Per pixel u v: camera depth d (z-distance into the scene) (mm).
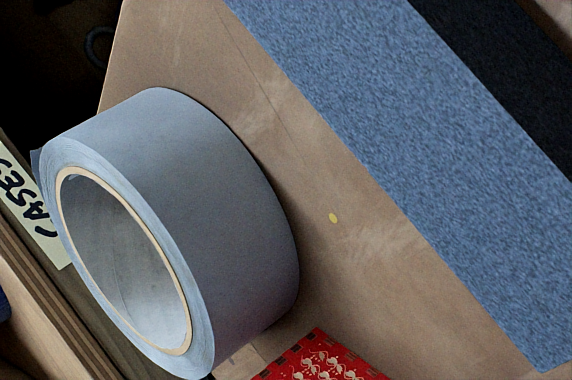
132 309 364
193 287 291
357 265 292
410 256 268
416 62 187
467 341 267
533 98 179
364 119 210
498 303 206
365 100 206
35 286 566
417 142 199
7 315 624
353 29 197
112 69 356
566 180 172
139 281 372
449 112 187
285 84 272
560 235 181
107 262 369
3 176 595
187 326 312
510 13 189
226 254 295
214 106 310
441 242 211
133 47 334
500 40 184
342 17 197
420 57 185
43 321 569
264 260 307
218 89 303
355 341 319
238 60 285
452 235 207
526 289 197
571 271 183
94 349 560
